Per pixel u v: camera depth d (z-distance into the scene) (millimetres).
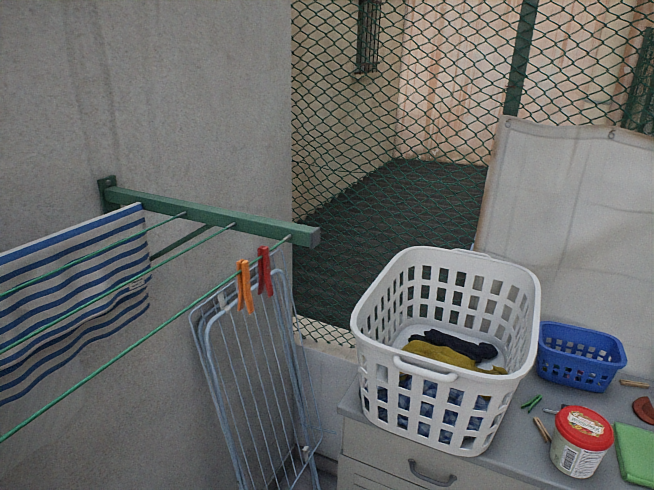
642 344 1282
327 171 4216
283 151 1439
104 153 838
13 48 656
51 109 728
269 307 1566
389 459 1129
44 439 839
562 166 1231
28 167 714
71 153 777
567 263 1297
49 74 713
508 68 5083
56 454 871
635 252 1214
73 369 870
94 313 753
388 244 3365
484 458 988
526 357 944
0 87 651
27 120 697
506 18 4910
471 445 1014
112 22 796
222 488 1517
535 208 1295
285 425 1915
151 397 1096
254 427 1647
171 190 1019
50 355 717
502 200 1327
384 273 1215
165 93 944
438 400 927
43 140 727
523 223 1323
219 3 1035
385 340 1281
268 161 1369
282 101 1373
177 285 1103
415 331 1417
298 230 685
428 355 1251
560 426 937
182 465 1274
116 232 768
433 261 1382
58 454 876
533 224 1309
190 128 1034
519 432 1056
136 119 889
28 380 681
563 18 4684
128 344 992
